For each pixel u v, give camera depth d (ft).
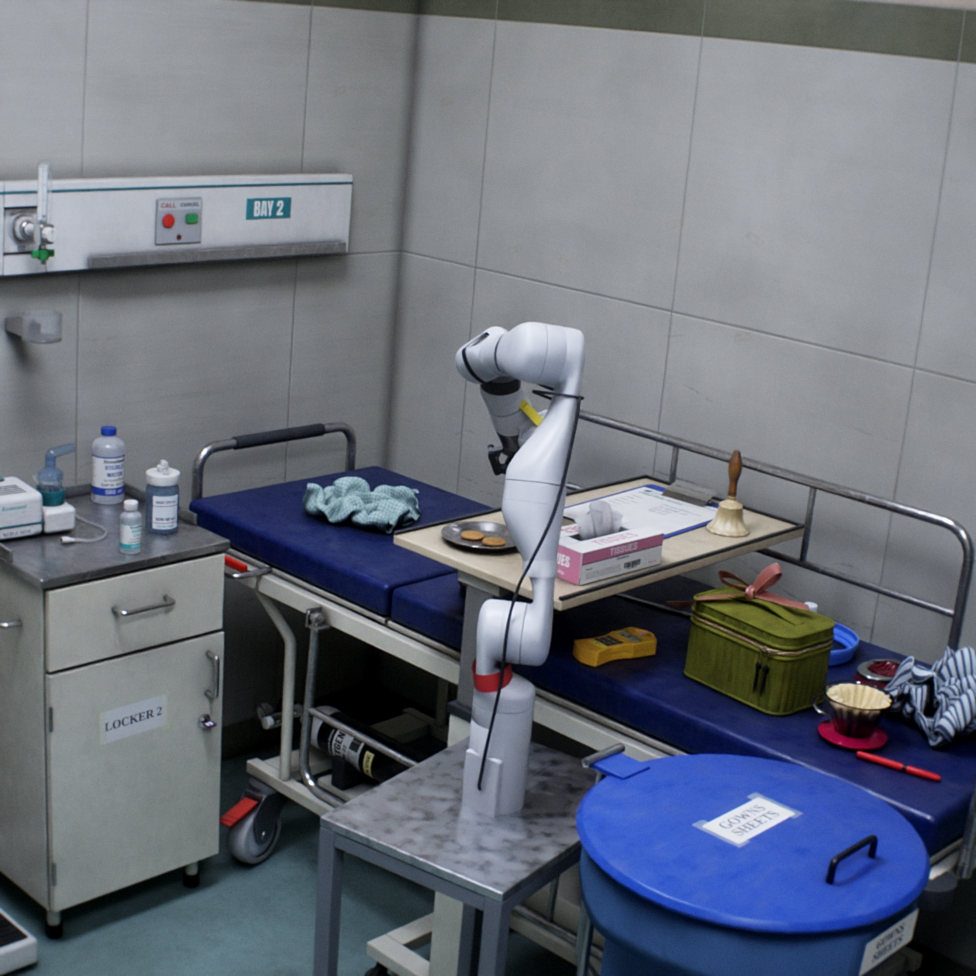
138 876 10.569
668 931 6.250
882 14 9.731
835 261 10.260
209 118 11.359
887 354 10.098
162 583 10.108
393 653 9.998
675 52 10.880
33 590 9.578
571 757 8.471
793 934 6.138
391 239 12.976
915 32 9.594
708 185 10.866
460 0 12.209
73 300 10.935
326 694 13.809
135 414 11.577
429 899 11.294
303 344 12.585
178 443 11.936
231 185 11.477
